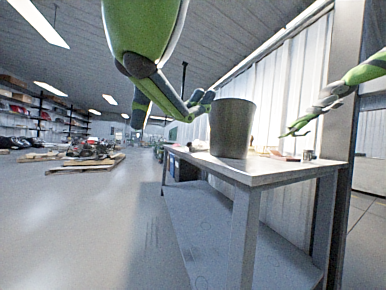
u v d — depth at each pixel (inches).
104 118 409.33
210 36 99.42
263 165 11.61
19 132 195.13
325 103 14.11
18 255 23.77
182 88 134.10
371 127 79.10
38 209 38.56
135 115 4.35
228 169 9.76
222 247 22.93
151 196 51.55
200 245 23.11
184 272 22.30
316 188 22.72
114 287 19.51
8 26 99.91
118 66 2.65
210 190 50.17
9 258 23.12
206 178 64.19
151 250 26.38
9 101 176.78
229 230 27.54
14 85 165.18
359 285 21.70
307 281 17.86
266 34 94.78
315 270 19.54
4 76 155.93
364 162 67.50
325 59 23.63
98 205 42.63
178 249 26.98
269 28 89.82
